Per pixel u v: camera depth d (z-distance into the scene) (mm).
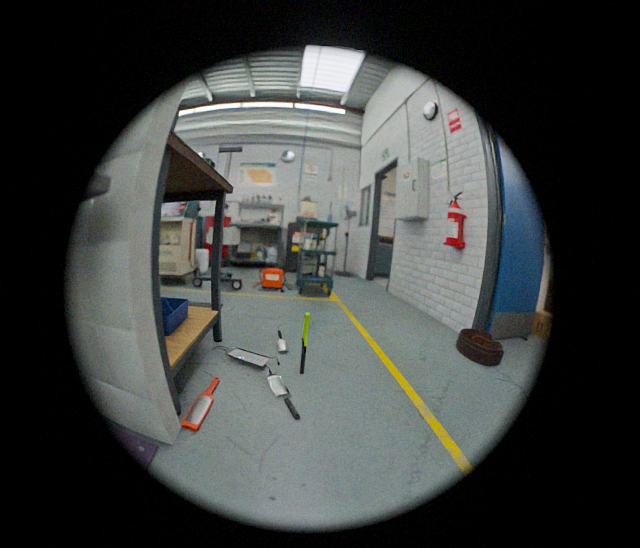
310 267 2918
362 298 2627
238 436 574
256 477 427
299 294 2552
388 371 1054
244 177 4465
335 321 1766
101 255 327
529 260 1283
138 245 374
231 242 2432
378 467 478
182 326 898
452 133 1477
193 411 619
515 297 1346
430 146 1919
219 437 550
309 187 4666
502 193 1173
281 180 4572
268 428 634
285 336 1405
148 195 373
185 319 981
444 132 1582
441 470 413
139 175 317
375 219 3925
